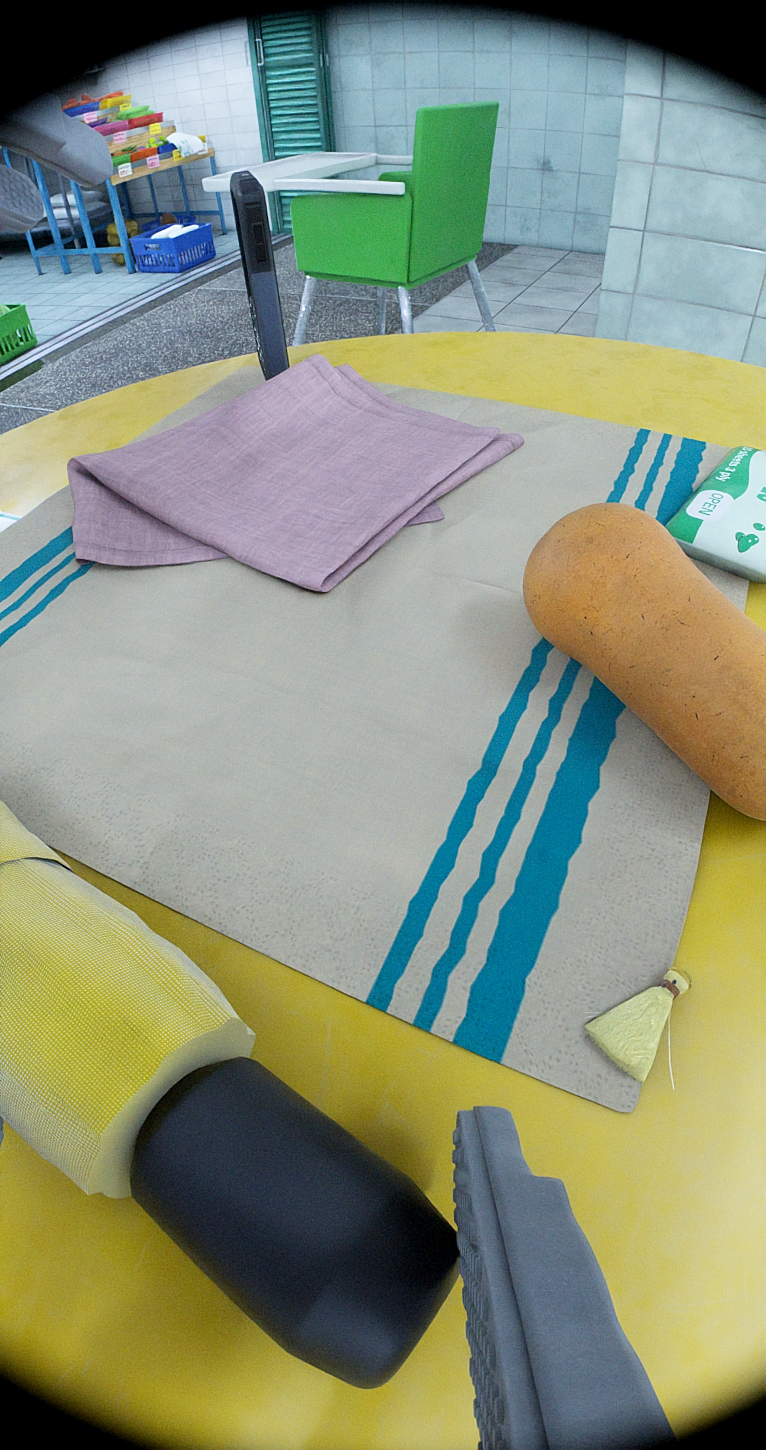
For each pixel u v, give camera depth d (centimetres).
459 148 111.6
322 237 124.0
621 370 44.3
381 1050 17.2
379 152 333.0
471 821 21.4
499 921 19.3
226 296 299.0
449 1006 17.8
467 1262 9.4
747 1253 13.7
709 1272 13.5
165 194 398.4
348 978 18.4
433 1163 15.5
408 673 25.8
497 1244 8.2
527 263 317.3
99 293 323.0
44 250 364.7
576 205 316.0
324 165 126.6
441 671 25.9
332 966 18.6
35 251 356.3
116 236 347.6
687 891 19.5
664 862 20.1
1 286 362.1
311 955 18.9
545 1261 7.7
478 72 282.0
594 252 330.2
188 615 28.6
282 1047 17.3
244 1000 18.2
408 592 29.0
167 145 327.6
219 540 30.6
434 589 29.0
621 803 21.7
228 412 36.2
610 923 19.1
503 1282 7.4
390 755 23.2
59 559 32.0
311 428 37.4
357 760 23.1
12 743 24.4
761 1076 16.2
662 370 44.3
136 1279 13.9
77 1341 12.9
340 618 28.1
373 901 19.9
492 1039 17.2
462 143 111.5
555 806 21.7
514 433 37.0
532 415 39.7
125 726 24.6
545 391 42.2
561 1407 5.1
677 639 20.1
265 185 118.6
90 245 340.0
